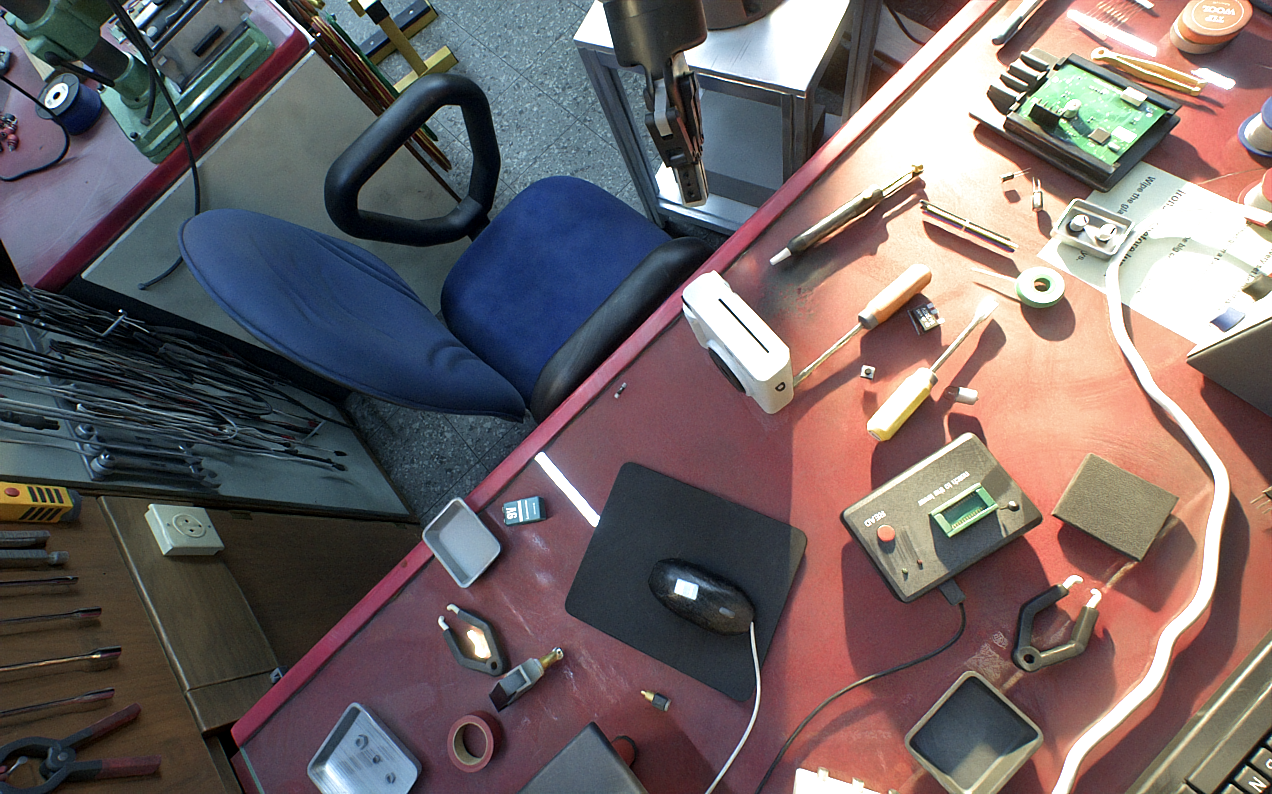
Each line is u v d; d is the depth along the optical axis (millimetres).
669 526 641
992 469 545
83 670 640
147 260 1109
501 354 1150
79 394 877
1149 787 480
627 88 1815
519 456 710
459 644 660
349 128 1200
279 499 1149
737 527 623
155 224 1076
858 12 1123
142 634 721
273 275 707
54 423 818
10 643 607
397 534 1418
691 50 969
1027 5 683
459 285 1211
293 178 1192
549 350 1120
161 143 1007
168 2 961
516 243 1203
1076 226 606
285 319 648
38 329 988
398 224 1142
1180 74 627
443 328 995
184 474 967
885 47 1491
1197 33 618
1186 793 468
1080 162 614
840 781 539
